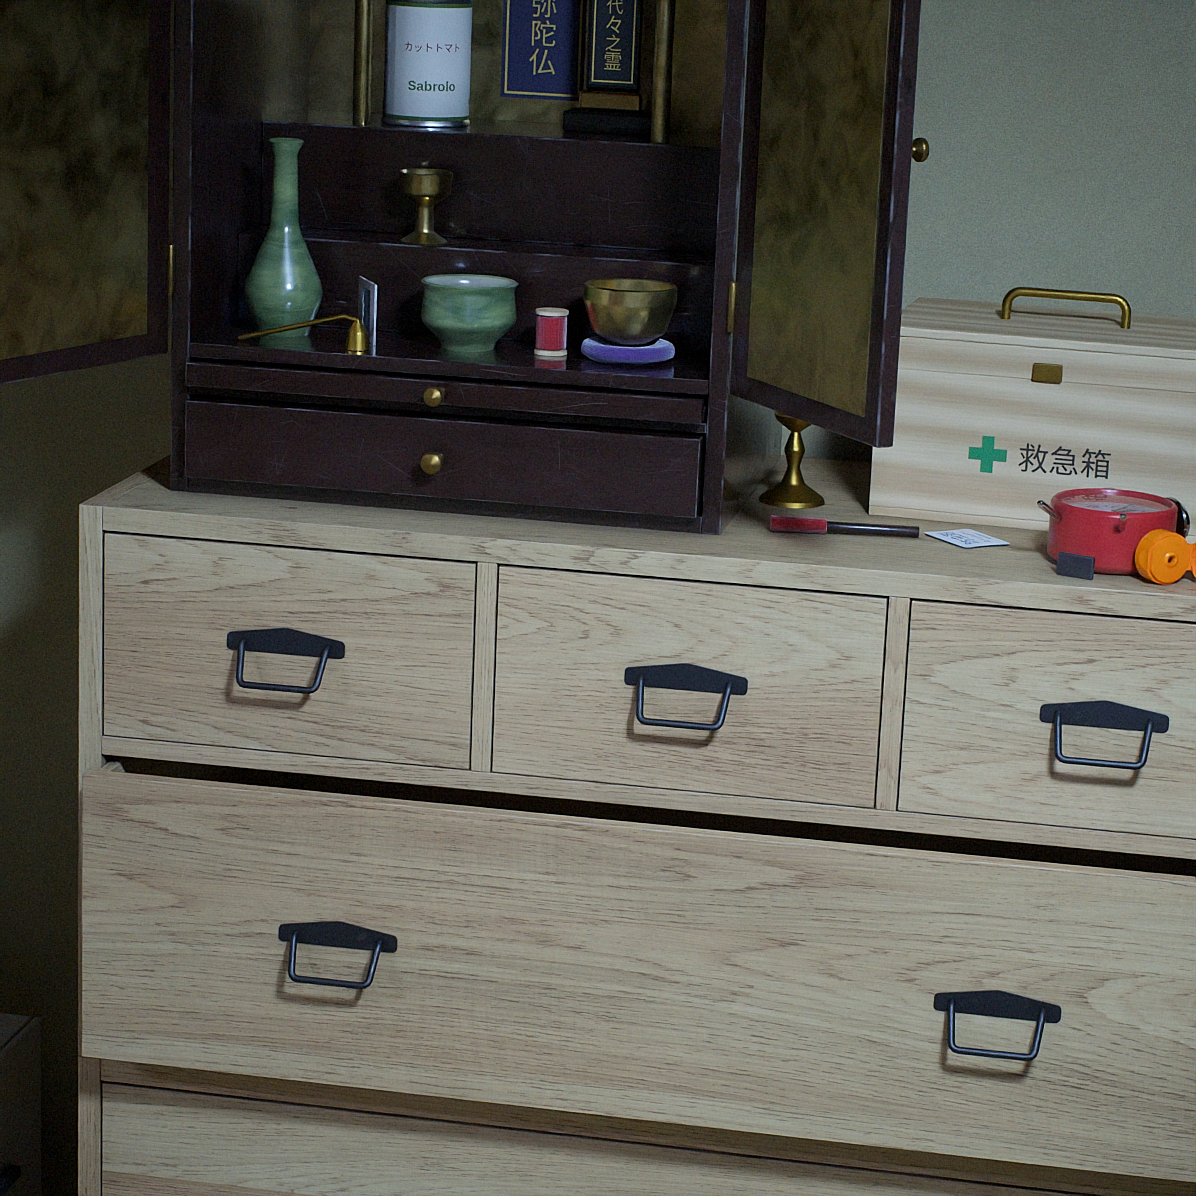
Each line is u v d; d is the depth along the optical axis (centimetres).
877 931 255.6
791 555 257.9
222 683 266.7
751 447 277.6
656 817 301.6
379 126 282.8
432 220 279.1
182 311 268.4
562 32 291.4
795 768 259.1
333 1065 267.2
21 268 251.0
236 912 265.7
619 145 278.1
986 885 253.0
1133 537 254.2
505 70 293.2
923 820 258.1
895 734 256.9
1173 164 288.0
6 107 246.6
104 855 266.7
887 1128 259.3
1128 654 251.8
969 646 254.1
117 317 262.4
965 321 275.1
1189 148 287.4
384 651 263.4
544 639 260.6
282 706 266.2
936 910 254.2
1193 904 250.2
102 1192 279.9
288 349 267.5
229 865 264.8
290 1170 275.9
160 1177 278.4
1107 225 290.4
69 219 255.2
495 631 261.5
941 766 256.8
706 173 277.3
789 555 257.9
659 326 266.9
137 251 263.3
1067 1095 255.7
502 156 280.3
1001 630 253.3
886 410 240.3
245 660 265.9
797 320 249.9
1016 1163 263.3
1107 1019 253.7
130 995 269.2
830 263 244.7
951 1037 254.1
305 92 296.1
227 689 266.8
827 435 299.6
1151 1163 255.7
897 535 266.2
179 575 265.3
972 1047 256.3
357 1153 274.4
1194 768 252.9
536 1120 270.5
